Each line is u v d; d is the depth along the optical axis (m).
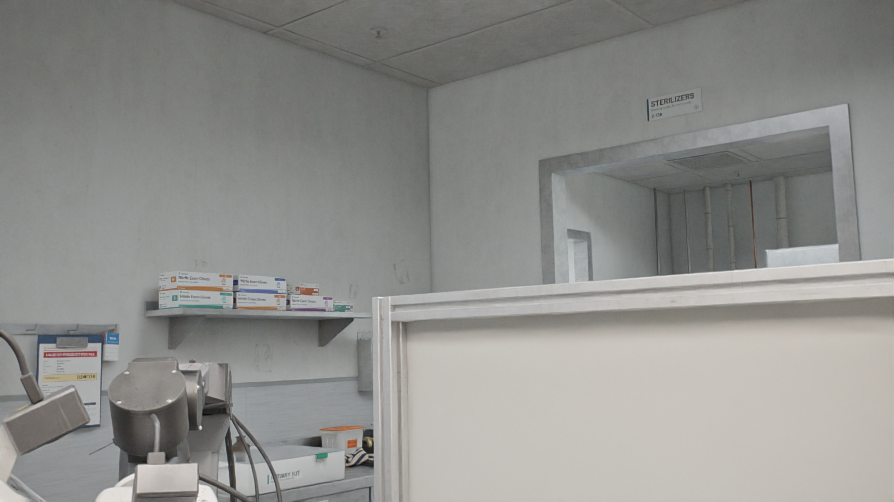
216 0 3.375
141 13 3.266
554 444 1.181
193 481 0.587
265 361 3.575
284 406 3.630
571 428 1.166
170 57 3.349
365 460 3.376
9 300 2.789
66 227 2.960
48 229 2.911
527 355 1.220
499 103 4.266
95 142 3.072
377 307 1.360
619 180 7.201
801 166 6.830
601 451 1.134
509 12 3.559
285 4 3.428
